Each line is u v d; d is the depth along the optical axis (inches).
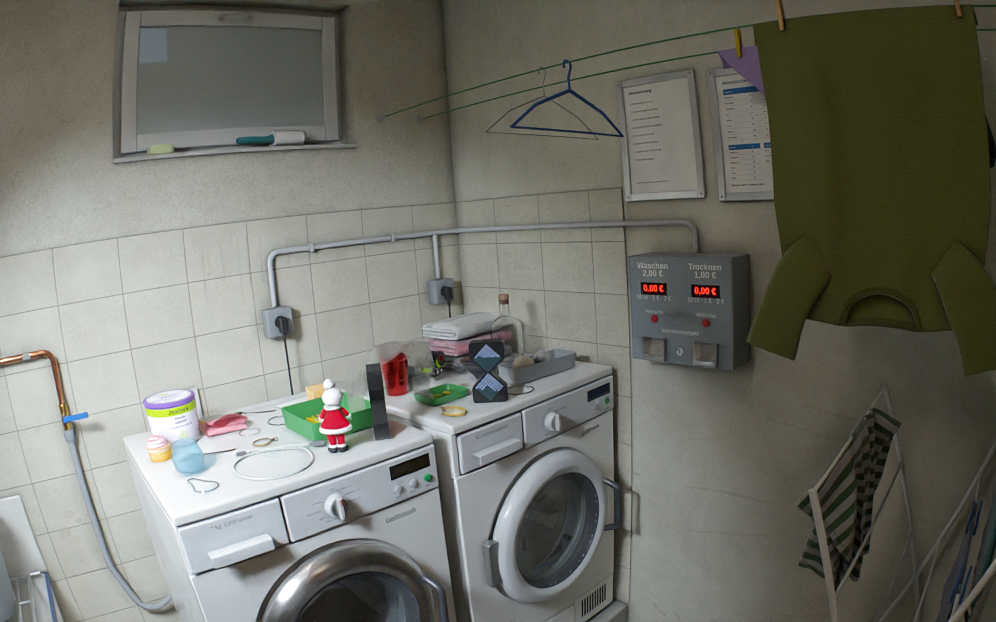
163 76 57.92
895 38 32.08
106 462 53.71
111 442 54.24
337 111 74.32
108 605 52.24
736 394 59.63
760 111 52.54
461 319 74.51
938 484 43.64
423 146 81.90
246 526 39.63
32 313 47.58
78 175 50.45
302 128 71.05
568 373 67.37
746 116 53.73
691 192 59.54
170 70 58.42
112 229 53.91
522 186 76.80
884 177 35.07
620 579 74.33
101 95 51.07
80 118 49.72
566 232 72.60
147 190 56.40
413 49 79.35
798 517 55.43
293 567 42.85
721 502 62.34
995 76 34.46
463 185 84.72
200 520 37.49
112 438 54.34
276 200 67.62
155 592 56.82
